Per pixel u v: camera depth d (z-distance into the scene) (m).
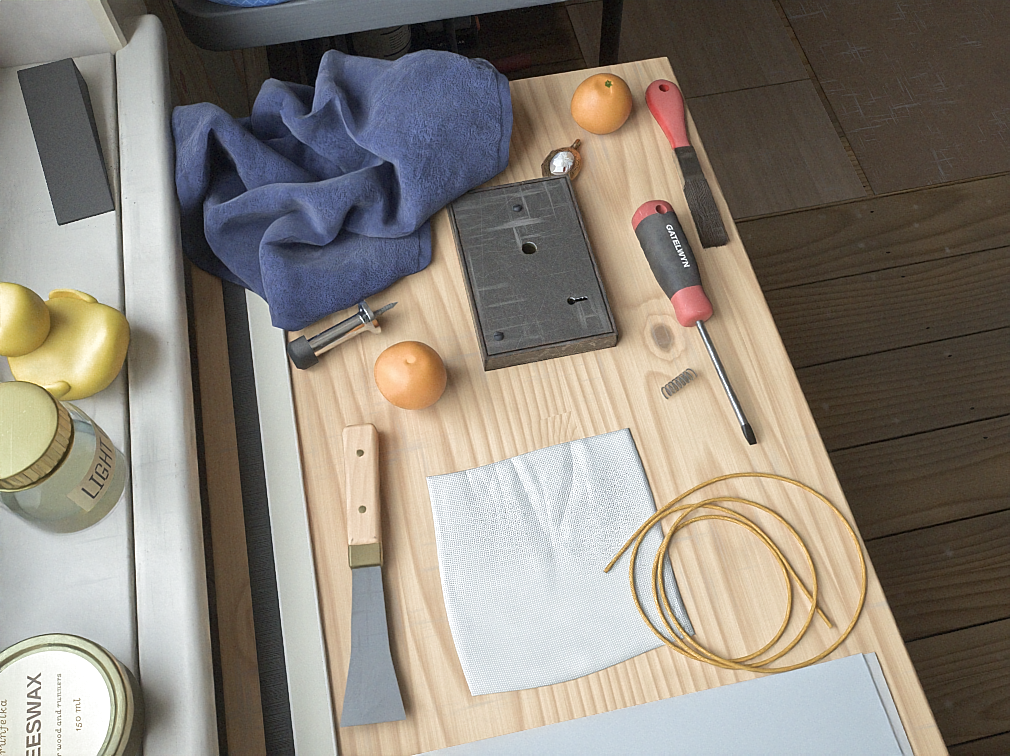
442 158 0.683
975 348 1.559
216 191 0.683
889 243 1.654
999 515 1.425
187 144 0.673
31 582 0.524
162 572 0.527
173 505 0.545
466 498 0.619
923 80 1.829
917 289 1.611
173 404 0.575
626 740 0.550
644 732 0.552
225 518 0.611
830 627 0.581
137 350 0.592
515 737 0.551
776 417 0.649
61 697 0.462
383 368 0.613
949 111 1.793
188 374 0.598
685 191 0.731
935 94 1.813
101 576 0.526
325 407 0.649
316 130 0.697
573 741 0.549
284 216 0.684
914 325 1.578
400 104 0.681
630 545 0.605
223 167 0.708
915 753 0.551
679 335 0.679
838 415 1.499
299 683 0.559
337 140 0.709
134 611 0.522
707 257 0.710
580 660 0.572
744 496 0.623
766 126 1.771
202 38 0.849
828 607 0.589
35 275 0.617
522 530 0.609
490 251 0.687
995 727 1.285
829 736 0.552
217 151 0.695
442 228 0.719
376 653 0.564
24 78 0.659
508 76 1.825
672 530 0.604
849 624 0.585
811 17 1.905
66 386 0.544
